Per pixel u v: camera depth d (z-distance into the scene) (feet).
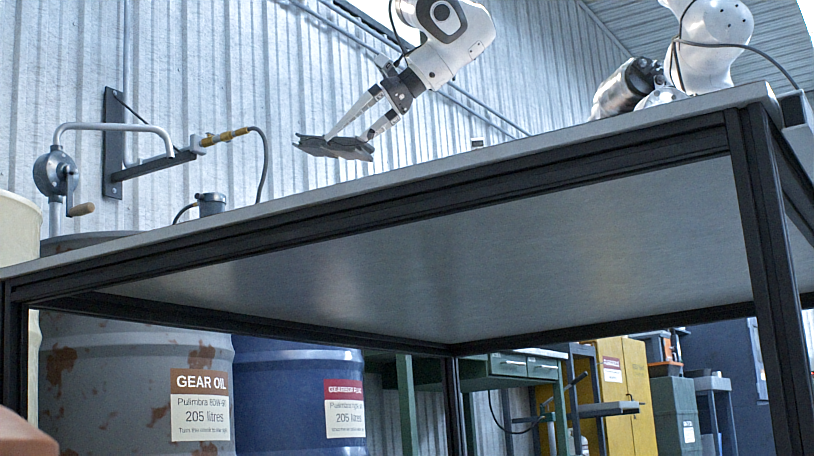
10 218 6.483
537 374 15.215
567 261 5.899
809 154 3.637
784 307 3.113
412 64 6.068
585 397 19.140
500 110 21.365
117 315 5.918
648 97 4.055
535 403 19.460
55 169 8.529
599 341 19.341
